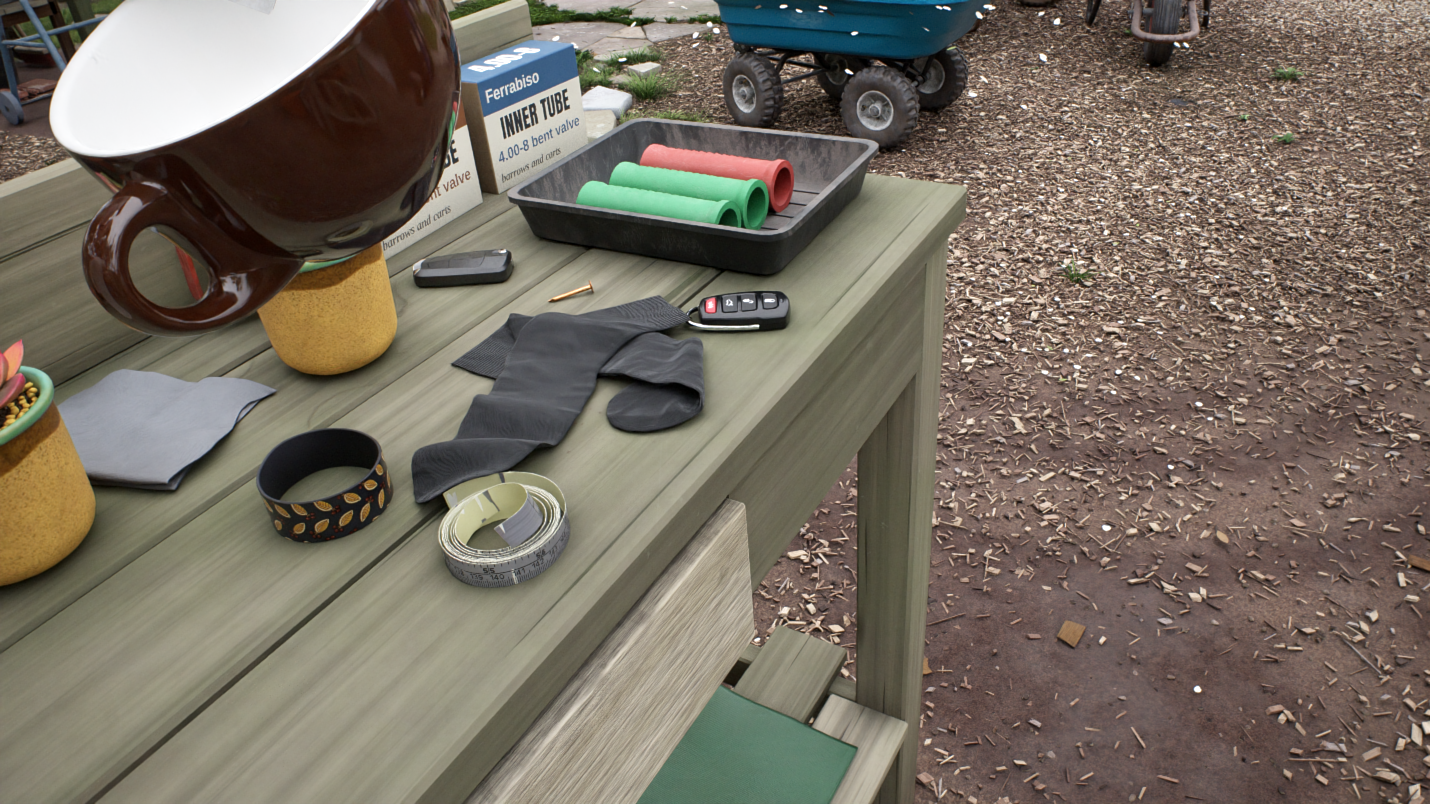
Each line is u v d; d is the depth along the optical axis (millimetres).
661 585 502
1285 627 1455
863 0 2972
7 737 400
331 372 621
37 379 481
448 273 724
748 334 641
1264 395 1968
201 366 653
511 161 880
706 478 523
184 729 401
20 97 4618
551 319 646
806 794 1030
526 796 421
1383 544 1589
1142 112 3397
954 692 1410
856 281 692
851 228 767
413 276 731
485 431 558
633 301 685
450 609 450
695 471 524
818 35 3181
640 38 4772
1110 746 1315
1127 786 1262
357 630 443
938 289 846
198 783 378
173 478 543
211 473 551
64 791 377
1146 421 1922
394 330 643
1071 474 1787
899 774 1162
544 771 430
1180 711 1352
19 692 421
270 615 452
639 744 504
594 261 746
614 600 466
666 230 714
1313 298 2286
